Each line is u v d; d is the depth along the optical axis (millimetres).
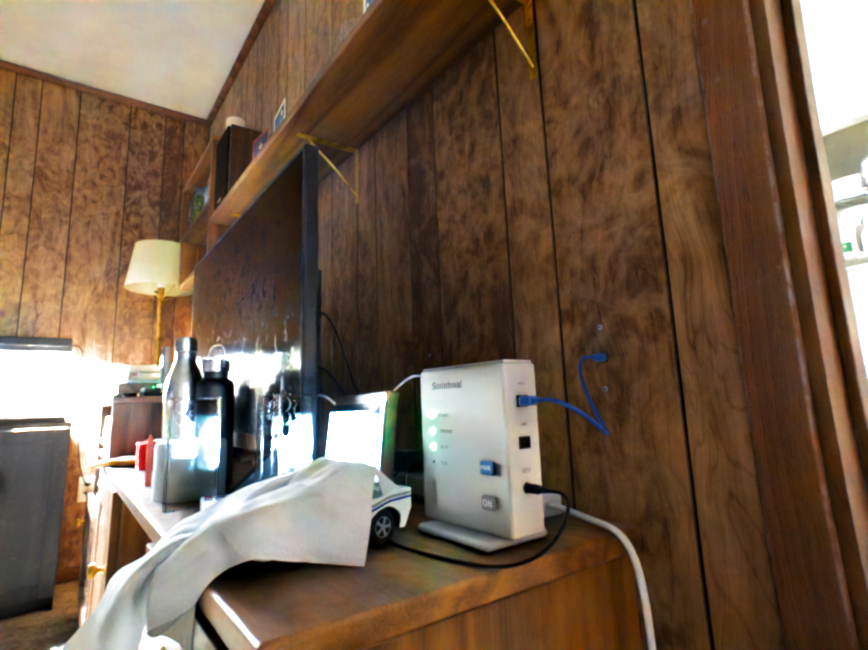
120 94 2686
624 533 550
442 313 978
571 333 724
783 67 557
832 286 524
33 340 2148
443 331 971
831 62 2637
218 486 856
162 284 2490
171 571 458
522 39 851
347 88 1072
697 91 598
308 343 853
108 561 1113
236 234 1254
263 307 1033
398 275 1120
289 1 1914
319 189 1529
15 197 2377
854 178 3006
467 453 544
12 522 1930
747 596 517
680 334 593
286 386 893
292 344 884
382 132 1231
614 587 542
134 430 1623
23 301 2331
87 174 2564
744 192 541
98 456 2027
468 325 912
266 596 397
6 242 2330
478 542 491
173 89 2656
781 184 524
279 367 929
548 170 785
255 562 485
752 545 516
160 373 1748
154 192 2737
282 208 983
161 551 493
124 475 1192
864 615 450
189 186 2331
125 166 2673
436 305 996
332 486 496
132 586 475
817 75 2720
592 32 732
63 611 1939
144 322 2608
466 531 528
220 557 435
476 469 531
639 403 629
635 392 635
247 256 1158
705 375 566
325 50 1577
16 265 2338
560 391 732
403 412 1063
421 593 393
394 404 658
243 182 1501
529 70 832
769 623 500
